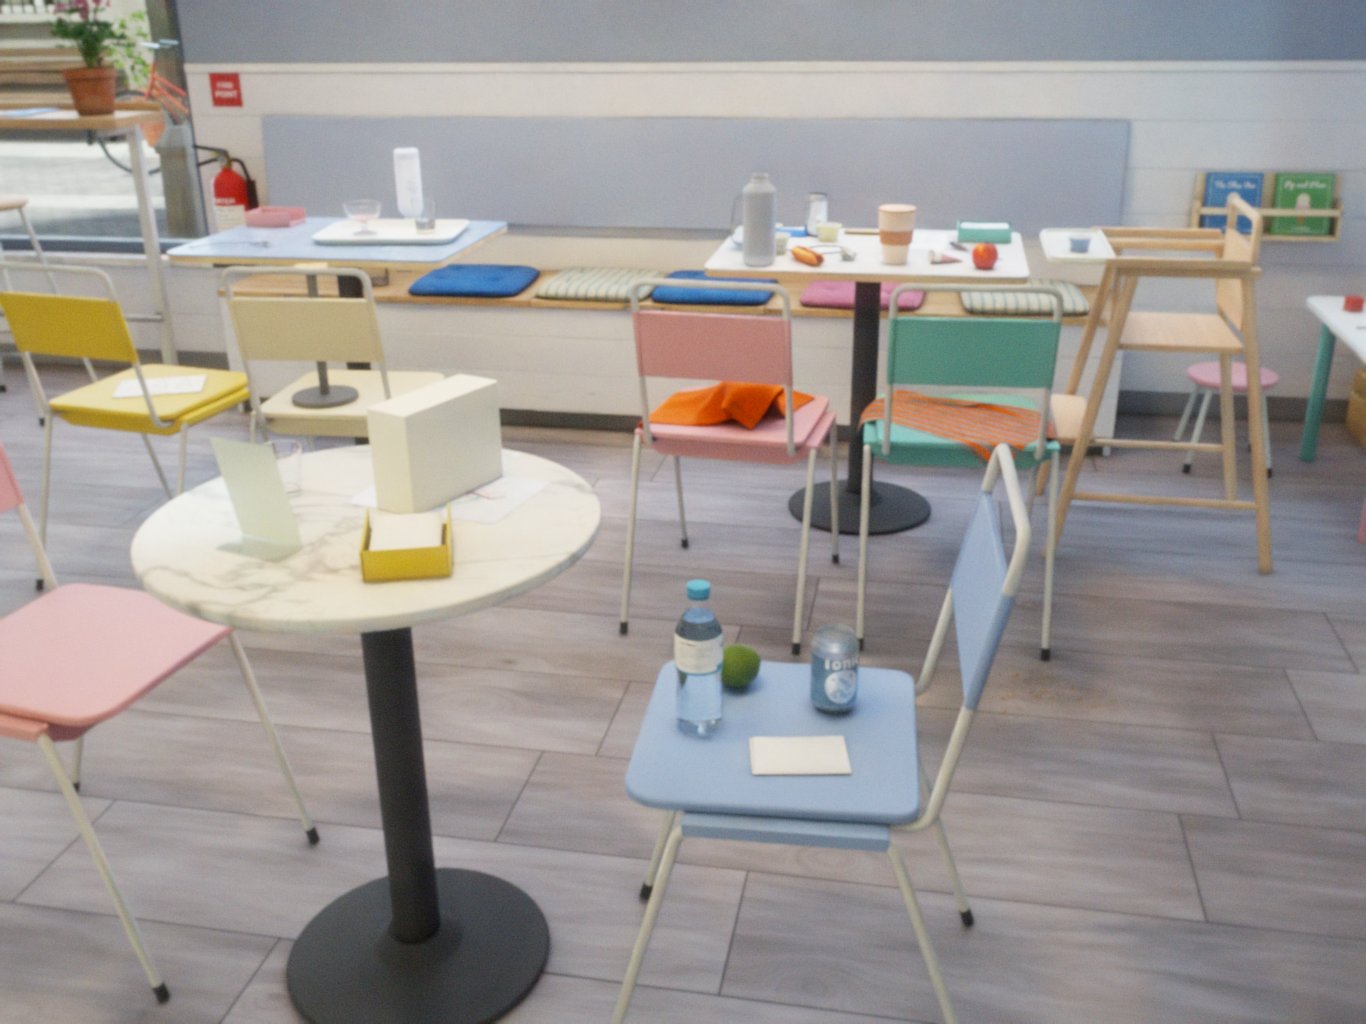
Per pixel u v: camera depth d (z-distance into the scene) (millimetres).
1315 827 2341
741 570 3393
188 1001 1977
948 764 1583
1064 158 4248
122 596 2213
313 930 2098
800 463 4136
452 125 4608
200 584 1592
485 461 1882
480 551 1673
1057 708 2733
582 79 4513
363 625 1509
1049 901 2164
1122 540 3539
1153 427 4417
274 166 4783
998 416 3049
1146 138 4232
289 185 4794
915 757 1725
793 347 4203
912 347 2744
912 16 4239
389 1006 1932
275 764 2577
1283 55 4073
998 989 1978
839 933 2099
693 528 3657
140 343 5235
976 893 2185
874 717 1818
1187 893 2178
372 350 3000
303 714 2752
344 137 4698
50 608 2174
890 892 2191
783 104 4413
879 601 3213
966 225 3605
